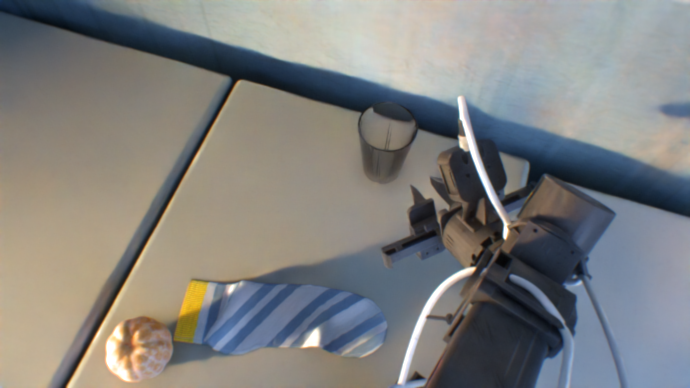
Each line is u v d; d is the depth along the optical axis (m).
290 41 0.788
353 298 0.632
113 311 0.622
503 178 0.451
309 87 0.869
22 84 0.778
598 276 0.683
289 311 0.623
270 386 0.585
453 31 0.671
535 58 0.665
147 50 0.931
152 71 0.795
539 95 0.717
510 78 0.708
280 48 0.809
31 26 0.834
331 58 0.790
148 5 0.824
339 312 0.621
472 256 0.463
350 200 0.697
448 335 0.368
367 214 0.688
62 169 0.711
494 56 0.684
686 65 0.603
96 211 0.682
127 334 0.554
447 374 0.288
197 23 0.822
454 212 0.497
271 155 0.728
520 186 0.713
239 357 0.599
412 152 0.735
